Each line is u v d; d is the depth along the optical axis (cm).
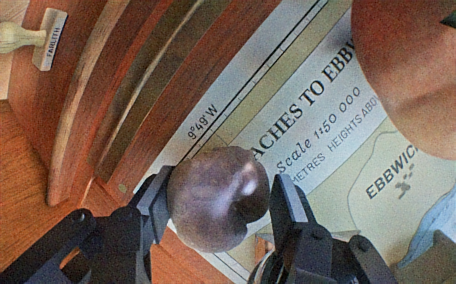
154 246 17.1
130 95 12.5
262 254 12.3
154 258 17.8
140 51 11.0
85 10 11.4
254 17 7.8
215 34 9.0
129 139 13.8
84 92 11.3
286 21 7.2
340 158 8.5
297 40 7.4
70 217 6.5
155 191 8.1
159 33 10.1
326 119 8.2
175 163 13.0
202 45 9.6
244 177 8.6
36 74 16.6
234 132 10.7
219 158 8.7
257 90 9.3
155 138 13.0
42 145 20.2
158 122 12.4
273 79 8.8
